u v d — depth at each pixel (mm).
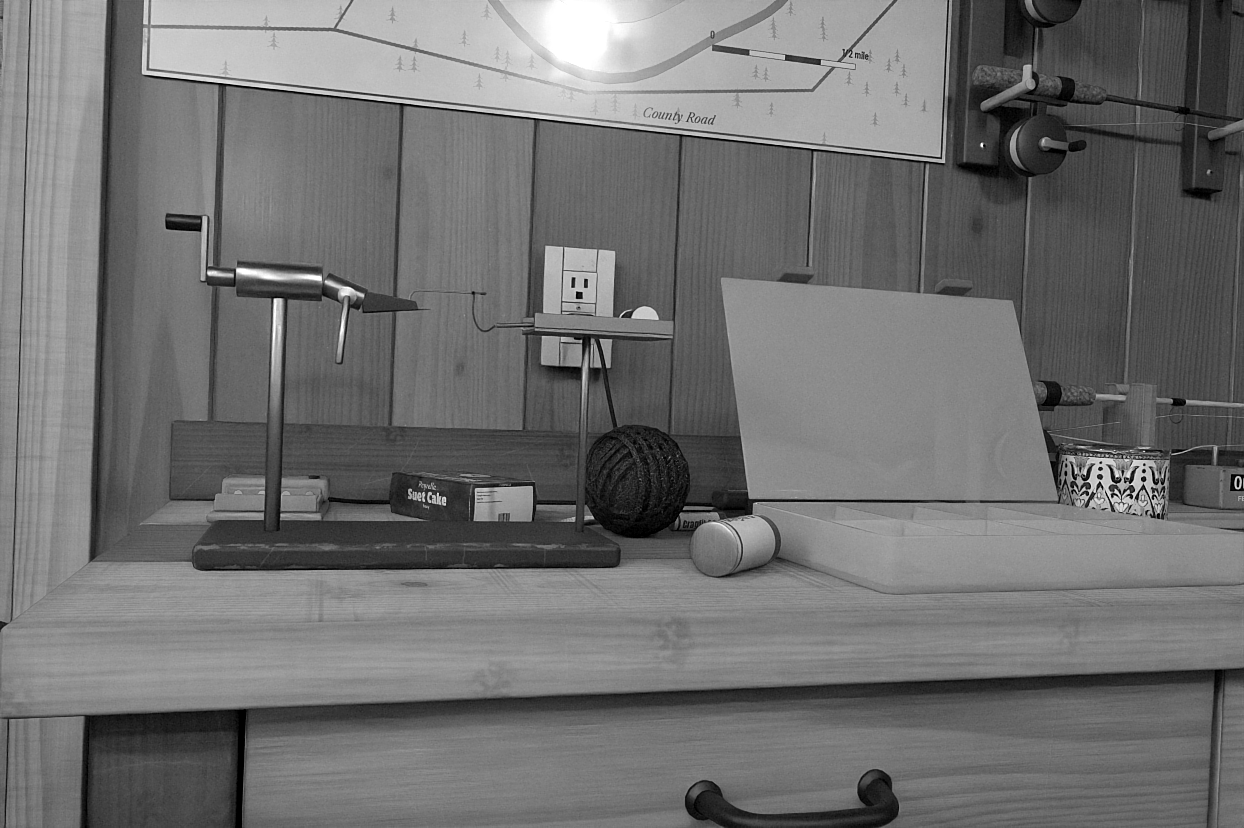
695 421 1079
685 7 1061
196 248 946
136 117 930
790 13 1091
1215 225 1248
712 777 558
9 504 893
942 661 570
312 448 956
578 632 514
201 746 496
